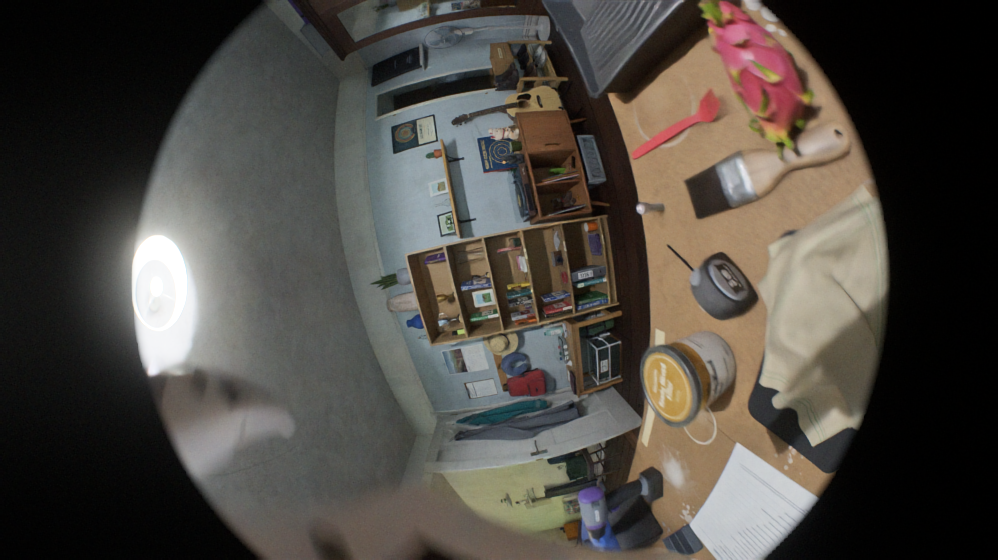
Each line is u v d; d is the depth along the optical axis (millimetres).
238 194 564
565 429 1714
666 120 199
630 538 239
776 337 94
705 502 147
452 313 1964
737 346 170
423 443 2080
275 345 821
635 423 1511
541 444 1583
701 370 172
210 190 332
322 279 1430
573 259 1989
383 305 1924
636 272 1464
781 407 80
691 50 96
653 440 354
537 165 1746
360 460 1152
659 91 182
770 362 109
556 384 2232
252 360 609
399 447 1766
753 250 139
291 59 544
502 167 1621
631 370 1726
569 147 1453
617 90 228
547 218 1528
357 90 1487
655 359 233
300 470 583
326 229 1541
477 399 2176
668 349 206
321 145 1378
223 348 424
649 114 223
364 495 949
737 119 102
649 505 318
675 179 230
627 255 1538
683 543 125
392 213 1799
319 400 1049
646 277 1353
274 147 797
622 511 337
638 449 418
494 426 1743
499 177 1843
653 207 267
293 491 428
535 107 1547
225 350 434
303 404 889
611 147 1322
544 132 1418
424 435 2212
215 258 434
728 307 146
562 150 1472
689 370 172
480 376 2131
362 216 1768
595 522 268
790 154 58
